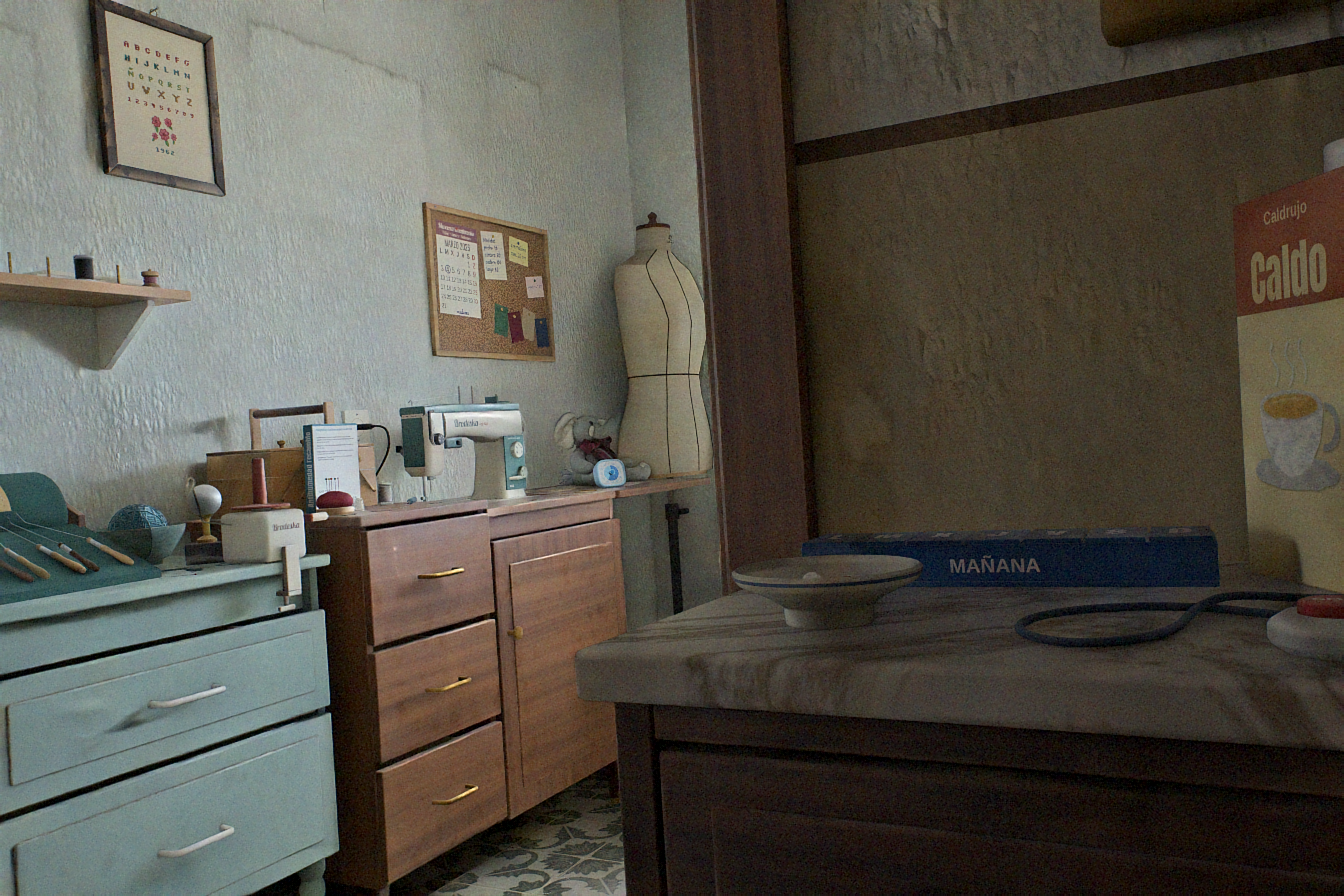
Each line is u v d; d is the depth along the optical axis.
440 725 2.159
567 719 2.531
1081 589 0.566
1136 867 0.391
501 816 2.313
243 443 2.369
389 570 2.055
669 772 0.478
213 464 2.212
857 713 0.429
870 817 0.438
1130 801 0.395
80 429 2.053
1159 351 0.658
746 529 0.767
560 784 2.501
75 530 1.793
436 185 2.966
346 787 2.054
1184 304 0.651
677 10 3.771
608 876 2.331
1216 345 0.644
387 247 2.787
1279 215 0.543
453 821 2.180
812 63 0.746
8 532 1.713
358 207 2.706
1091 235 0.672
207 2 2.351
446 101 3.021
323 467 2.186
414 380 2.850
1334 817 0.368
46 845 1.519
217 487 2.209
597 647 0.489
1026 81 0.685
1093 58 0.667
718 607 0.578
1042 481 0.690
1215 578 0.549
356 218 2.698
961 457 0.712
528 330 3.280
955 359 0.711
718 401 0.773
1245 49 0.632
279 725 2.016
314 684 1.939
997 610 0.520
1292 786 0.376
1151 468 0.662
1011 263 0.693
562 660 2.525
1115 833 0.398
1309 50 0.618
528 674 2.409
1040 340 0.687
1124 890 0.393
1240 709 0.369
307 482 2.173
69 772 1.554
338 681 2.053
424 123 2.936
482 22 3.181
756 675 0.447
